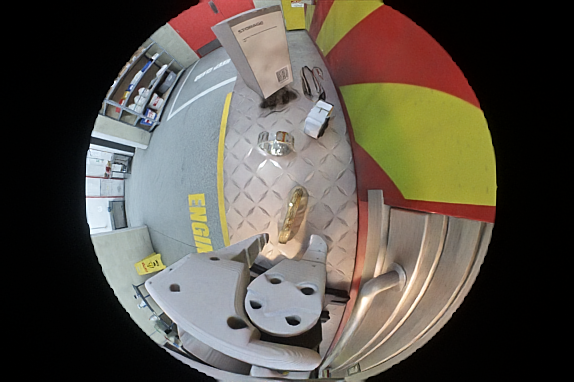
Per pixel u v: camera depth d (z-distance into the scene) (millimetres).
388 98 76
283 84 216
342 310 192
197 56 995
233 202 229
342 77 158
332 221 206
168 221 942
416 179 66
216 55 998
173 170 937
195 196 875
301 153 216
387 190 113
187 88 1012
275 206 219
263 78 170
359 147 175
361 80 108
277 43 105
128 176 1417
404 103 57
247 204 225
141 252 743
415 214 73
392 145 94
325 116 155
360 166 182
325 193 209
